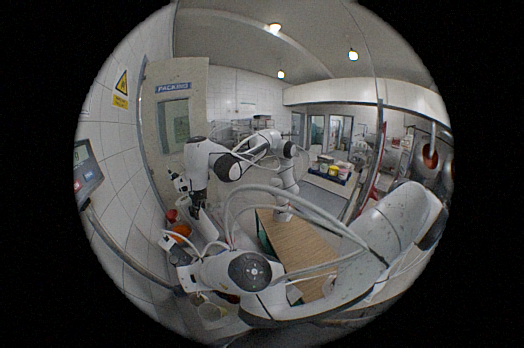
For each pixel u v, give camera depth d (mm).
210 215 875
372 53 786
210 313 127
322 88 2804
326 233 1228
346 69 2017
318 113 5002
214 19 527
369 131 3209
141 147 541
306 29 923
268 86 3687
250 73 3090
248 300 100
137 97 377
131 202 307
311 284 358
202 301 187
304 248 620
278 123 4549
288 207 892
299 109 5109
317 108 4951
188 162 288
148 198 532
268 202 2001
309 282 374
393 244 50
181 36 715
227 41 1350
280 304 93
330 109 4407
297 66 2611
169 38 467
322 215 84
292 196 92
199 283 118
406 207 59
